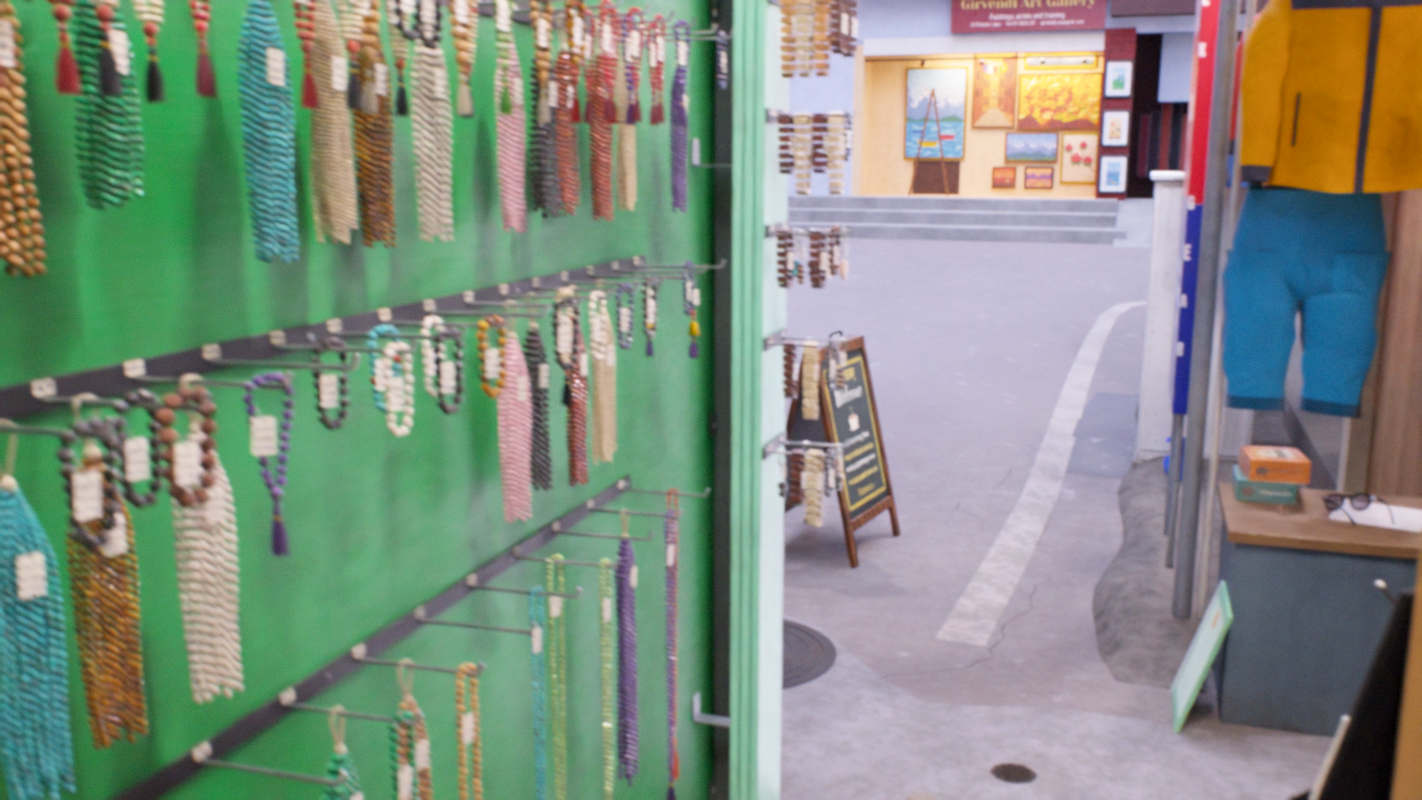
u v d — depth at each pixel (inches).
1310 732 125.31
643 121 72.44
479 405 56.17
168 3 36.87
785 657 143.84
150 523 37.51
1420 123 113.47
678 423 81.44
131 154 33.61
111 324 35.58
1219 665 132.89
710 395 87.35
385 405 45.07
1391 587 120.45
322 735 46.47
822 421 187.26
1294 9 115.96
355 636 48.09
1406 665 59.53
